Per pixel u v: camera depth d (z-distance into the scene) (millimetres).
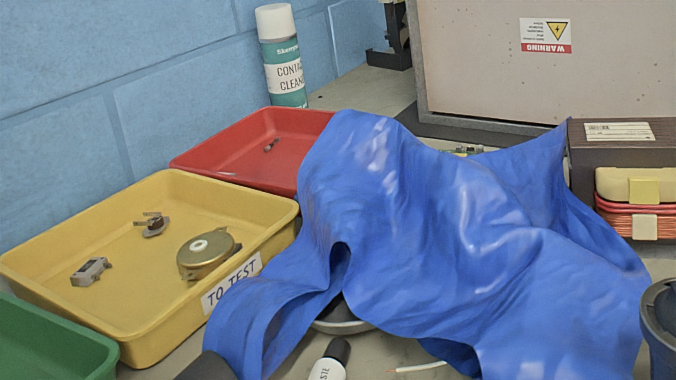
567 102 664
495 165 595
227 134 703
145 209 590
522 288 348
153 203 598
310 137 737
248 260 458
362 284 410
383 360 379
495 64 698
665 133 457
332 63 973
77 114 593
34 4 553
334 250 454
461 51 716
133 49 646
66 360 394
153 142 673
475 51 707
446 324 350
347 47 1009
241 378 354
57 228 518
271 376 376
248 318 370
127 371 394
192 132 721
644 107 621
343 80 964
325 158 502
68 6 581
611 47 622
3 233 535
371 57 1019
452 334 333
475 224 410
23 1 544
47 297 421
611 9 611
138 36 651
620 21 609
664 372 273
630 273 386
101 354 371
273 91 783
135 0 647
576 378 291
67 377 390
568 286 351
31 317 408
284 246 496
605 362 303
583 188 459
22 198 548
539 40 660
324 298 404
